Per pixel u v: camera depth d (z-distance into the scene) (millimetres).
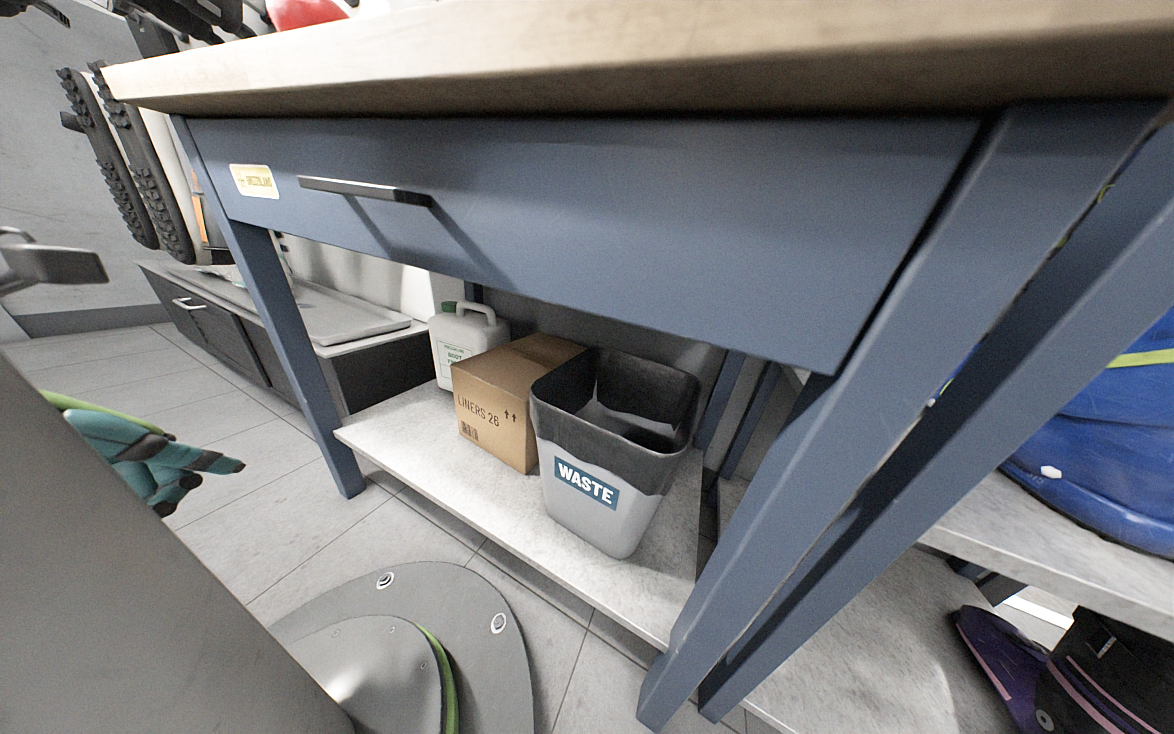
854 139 112
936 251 112
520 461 527
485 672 402
